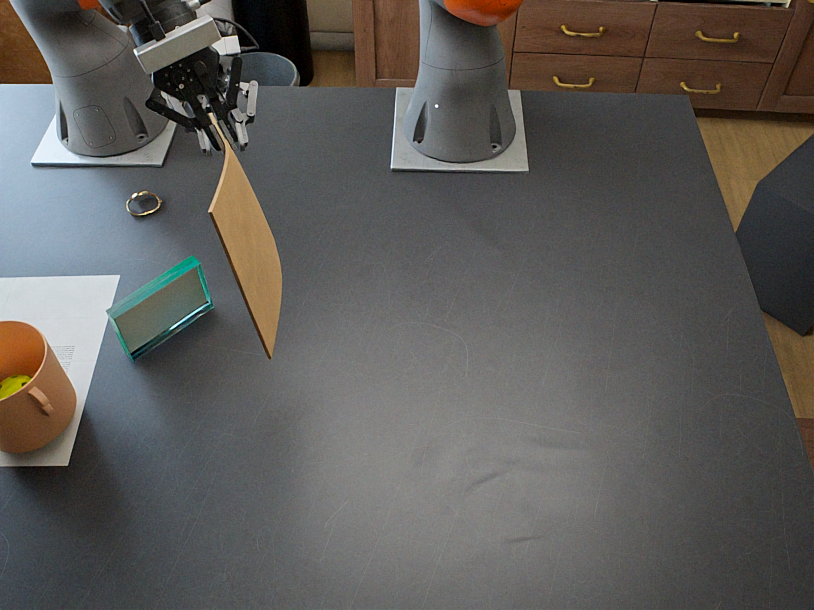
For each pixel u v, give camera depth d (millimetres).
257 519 1106
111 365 1277
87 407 1225
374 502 1123
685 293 1379
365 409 1224
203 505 1119
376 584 1046
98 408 1224
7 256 1435
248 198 960
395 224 1490
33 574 1051
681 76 2707
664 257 1436
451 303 1364
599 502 1123
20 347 1186
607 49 2645
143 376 1263
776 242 2124
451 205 1524
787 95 2742
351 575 1054
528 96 1755
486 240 1463
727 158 2739
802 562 1063
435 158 1600
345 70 3079
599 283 1394
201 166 1599
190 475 1150
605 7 2527
